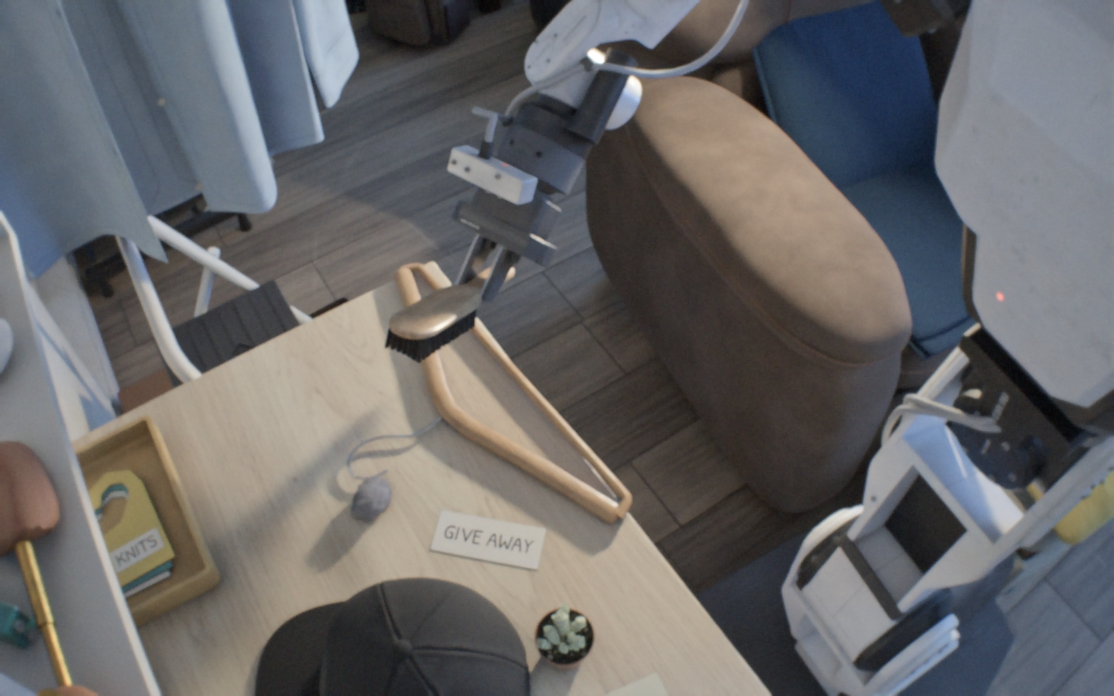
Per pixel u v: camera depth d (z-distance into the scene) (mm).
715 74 1676
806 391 1313
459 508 897
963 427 748
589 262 2151
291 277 2159
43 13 804
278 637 810
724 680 775
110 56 963
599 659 794
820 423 1327
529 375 1950
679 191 1406
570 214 2255
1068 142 410
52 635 430
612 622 816
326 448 946
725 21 1517
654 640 803
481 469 924
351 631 708
